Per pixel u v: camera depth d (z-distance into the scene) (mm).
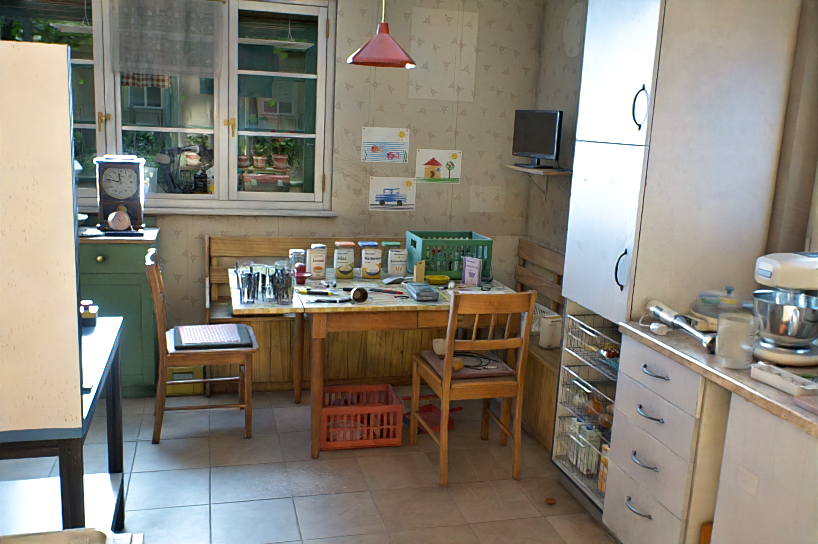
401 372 4489
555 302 4469
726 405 2335
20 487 2647
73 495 1856
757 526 2065
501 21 4622
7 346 1717
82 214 4121
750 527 2092
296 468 3403
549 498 3219
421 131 4633
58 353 1746
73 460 1827
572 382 3288
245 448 3579
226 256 4431
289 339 4267
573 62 4303
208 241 4349
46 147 1650
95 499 2592
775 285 2254
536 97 4782
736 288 2826
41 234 1685
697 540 2416
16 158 1641
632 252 2682
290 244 4517
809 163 2732
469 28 4579
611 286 2822
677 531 2416
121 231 4105
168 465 3370
